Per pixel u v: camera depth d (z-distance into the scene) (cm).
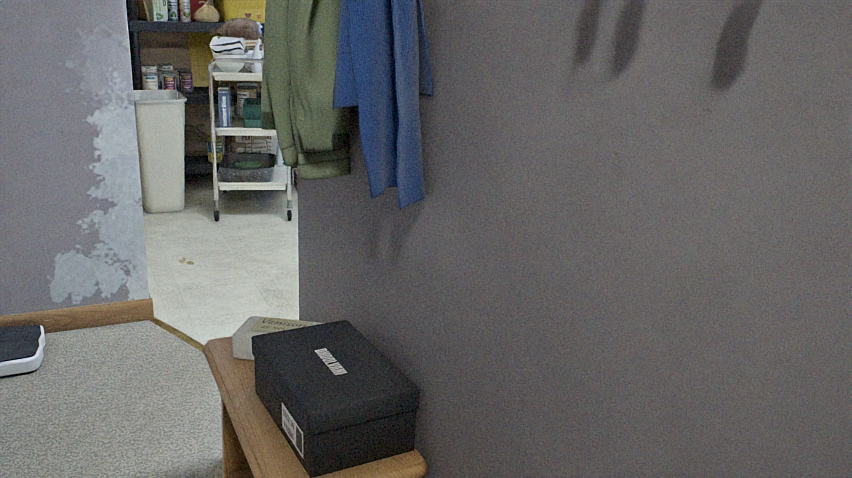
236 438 176.1
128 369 251.3
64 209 265.3
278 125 151.3
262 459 130.3
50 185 261.2
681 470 76.5
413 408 131.2
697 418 73.8
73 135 259.6
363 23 115.9
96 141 263.1
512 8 96.5
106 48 255.9
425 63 118.2
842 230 57.9
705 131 69.3
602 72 81.7
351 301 165.9
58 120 256.3
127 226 275.8
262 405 146.9
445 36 113.9
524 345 101.8
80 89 256.3
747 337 67.2
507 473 109.5
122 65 259.4
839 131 57.3
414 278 133.3
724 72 66.7
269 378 139.4
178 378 247.0
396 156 128.7
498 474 112.0
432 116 120.5
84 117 259.3
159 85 463.9
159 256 354.2
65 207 265.2
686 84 70.9
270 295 315.5
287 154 153.1
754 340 66.5
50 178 260.5
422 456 137.8
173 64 481.3
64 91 254.5
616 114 80.3
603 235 84.2
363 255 156.1
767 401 65.9
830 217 58.7
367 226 152.3
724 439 70.8
